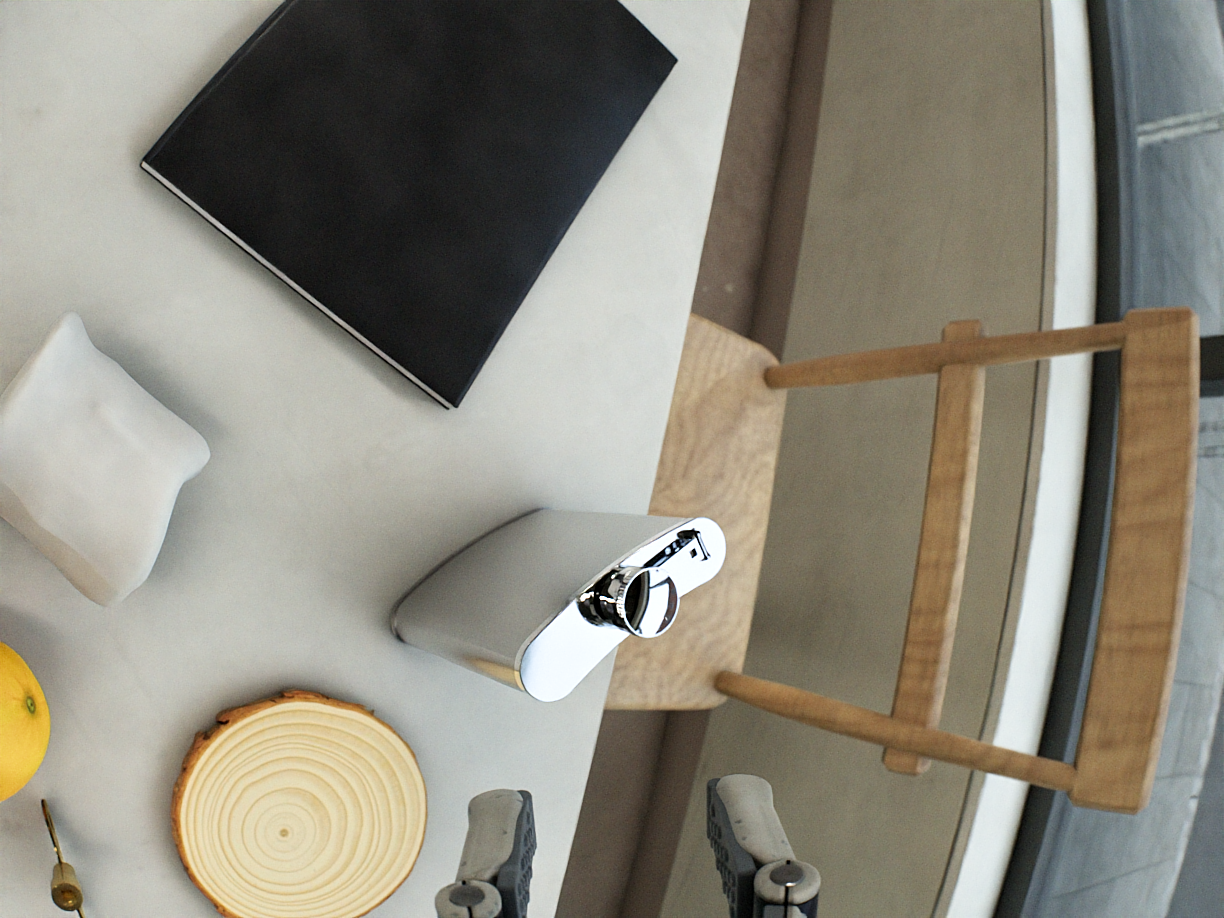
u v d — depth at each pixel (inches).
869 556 45.98
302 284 14.09
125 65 12.79
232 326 13.80
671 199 18.85
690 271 19.02
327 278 14.33
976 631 39.18
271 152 13.84
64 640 11.94
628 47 17.97
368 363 15.08
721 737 50.29
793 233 58.61
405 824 14.44
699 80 19.53
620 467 17.78
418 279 15.22
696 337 33.96
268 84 13.82
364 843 13.99
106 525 10.16
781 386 35.46
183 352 13.34
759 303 59.44
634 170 18.37
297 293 14.41
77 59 12.31
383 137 14.95
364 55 14.79
